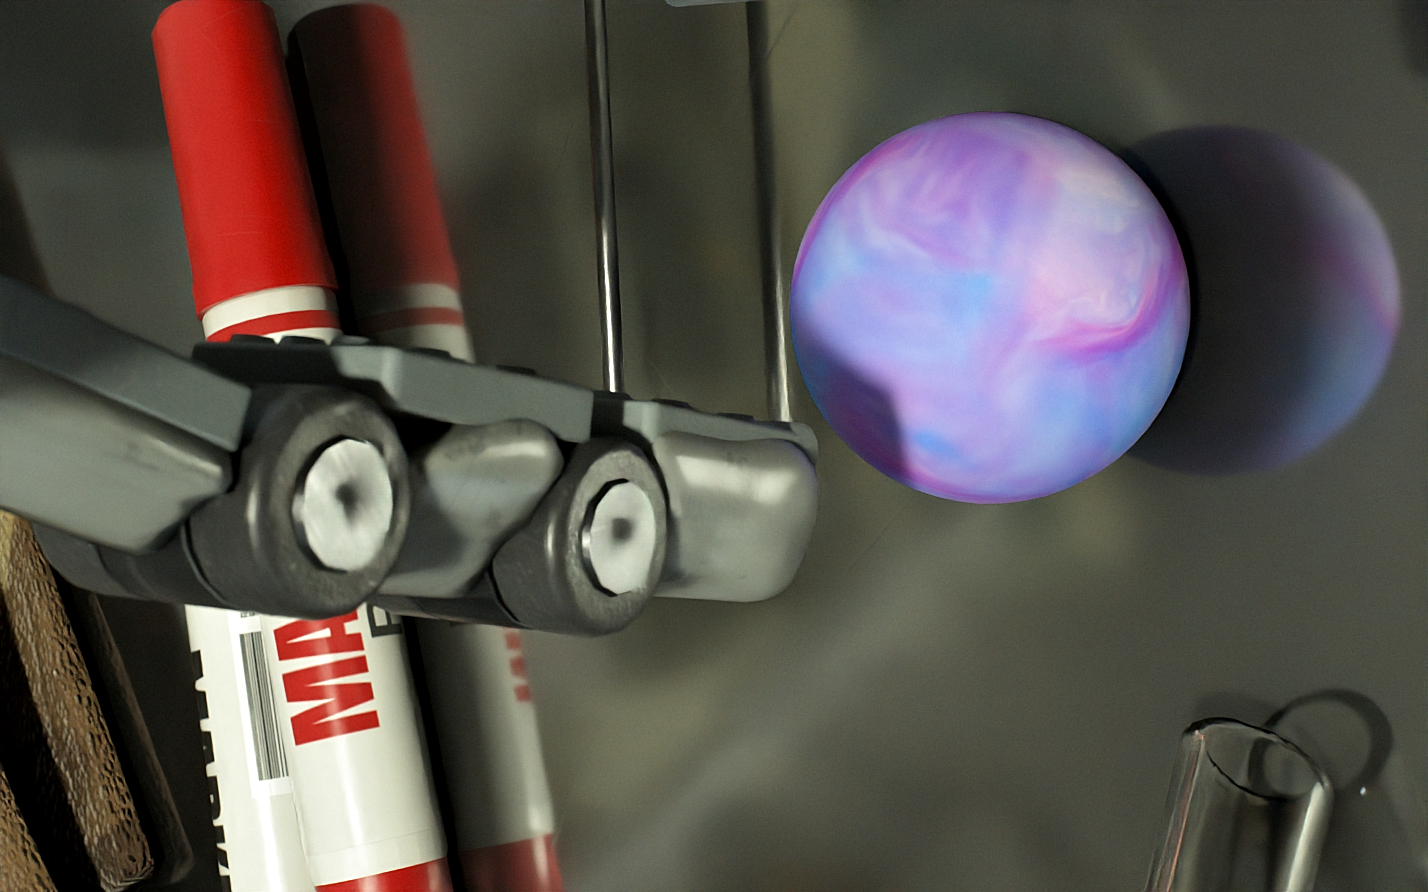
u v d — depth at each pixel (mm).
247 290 299
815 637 249
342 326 308
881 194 196
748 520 156
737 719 258
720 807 261
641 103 267
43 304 108
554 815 283
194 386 115
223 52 306
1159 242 196
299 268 301
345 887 287
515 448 136
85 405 110
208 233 302
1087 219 192
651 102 266
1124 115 217
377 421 125
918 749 238
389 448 126
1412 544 196
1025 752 228
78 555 128
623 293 270
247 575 120
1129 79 216
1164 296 195
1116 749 219
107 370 111
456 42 293
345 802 288
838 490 246
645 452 149
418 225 300
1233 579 209
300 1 319
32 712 369
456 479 132
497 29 287
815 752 249
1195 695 213
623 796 273
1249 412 208
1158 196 214
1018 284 189
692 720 264
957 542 233
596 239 252
